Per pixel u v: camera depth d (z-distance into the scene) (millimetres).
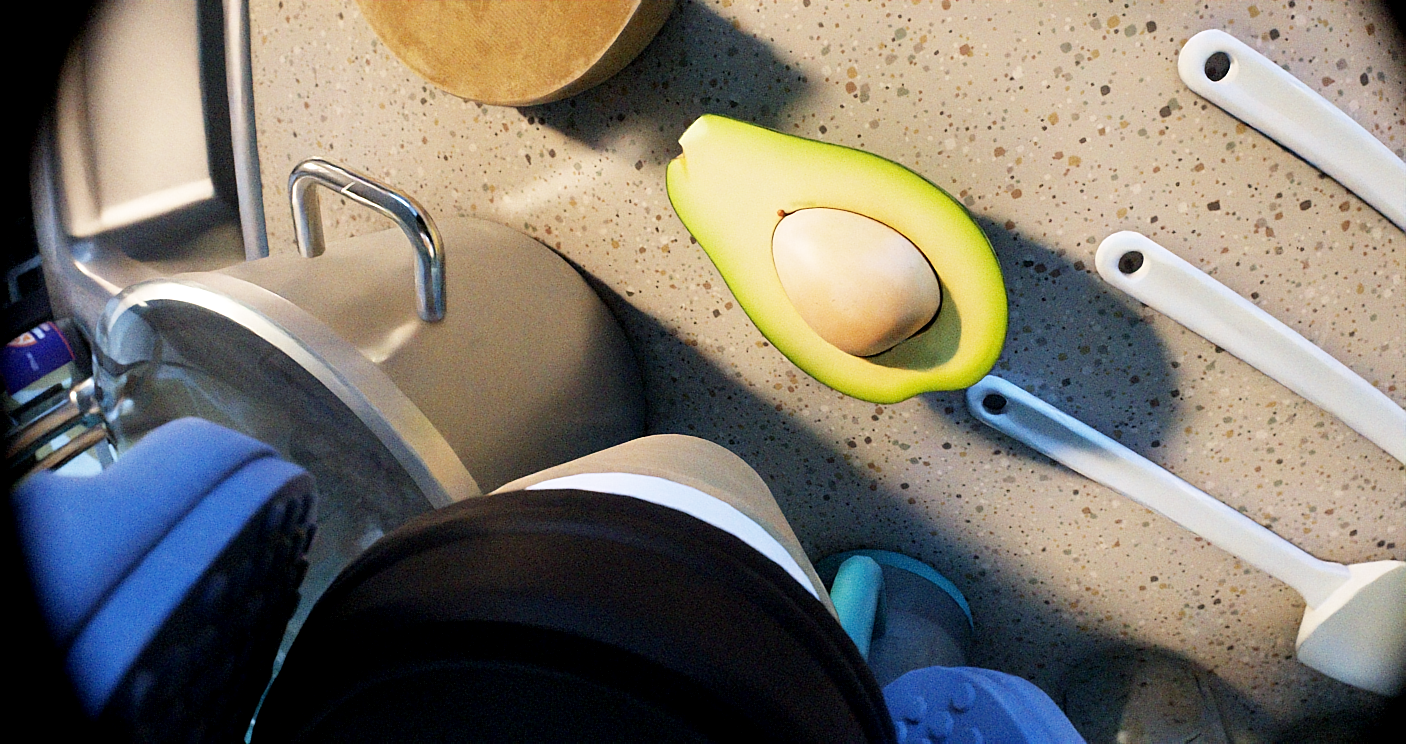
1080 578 262
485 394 188
